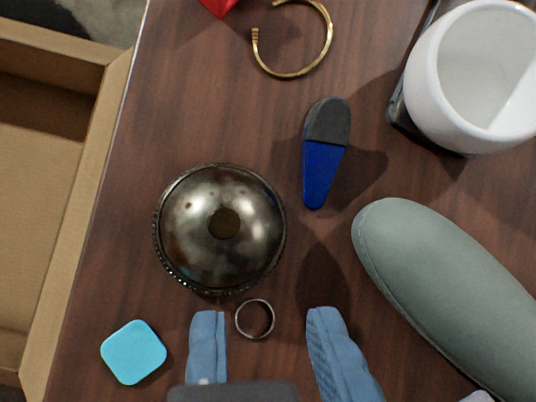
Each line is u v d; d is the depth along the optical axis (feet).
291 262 1.261
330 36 1.309
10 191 2.920
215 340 0.640
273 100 1.291
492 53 1.275
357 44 1.328
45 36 2.652
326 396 0.618
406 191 1.309
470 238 1.119
